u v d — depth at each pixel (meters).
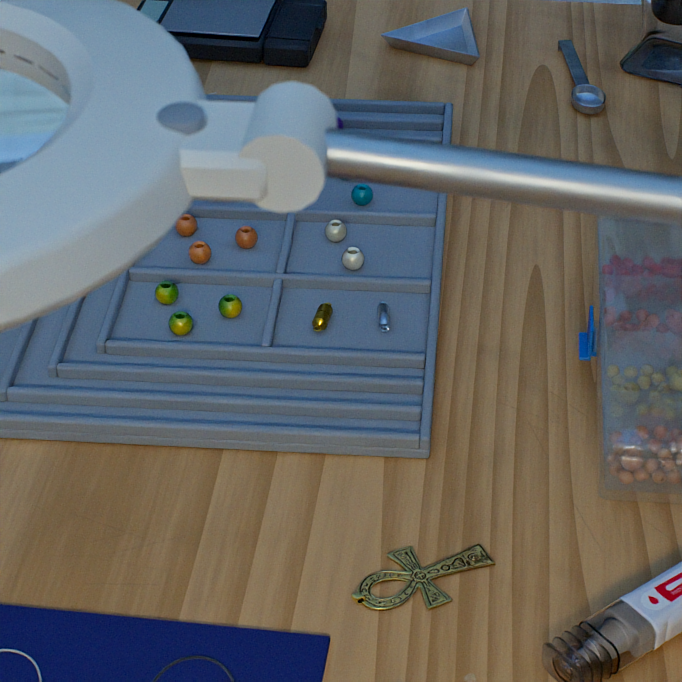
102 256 0.385
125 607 0.748
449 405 0.857
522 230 0.983
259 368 0.872
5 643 0.728
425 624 0.738
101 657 0.721
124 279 0.925
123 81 0.426
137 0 1.228
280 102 0.412
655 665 0.718
